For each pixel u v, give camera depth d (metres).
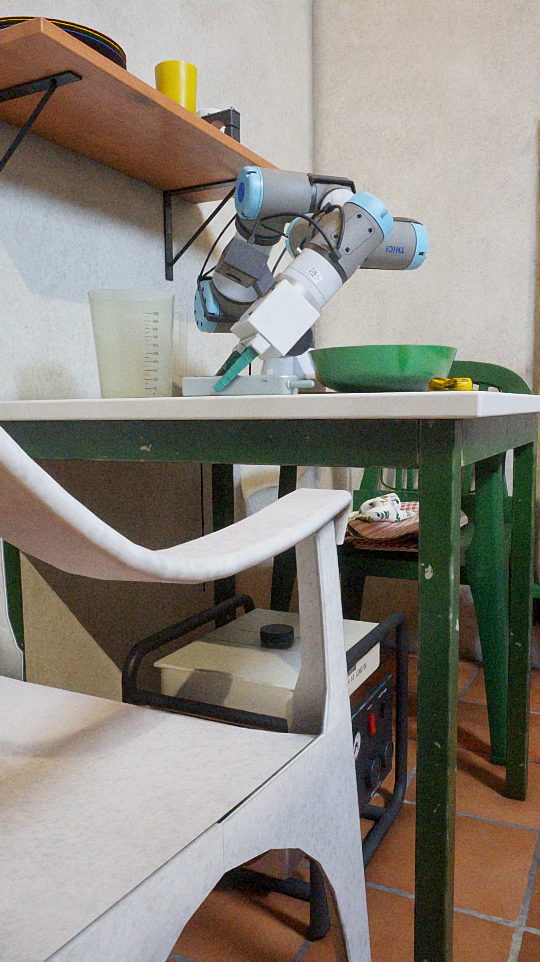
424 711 0.745
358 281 2.093
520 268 1.896
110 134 1.158
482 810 1.286
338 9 2.041
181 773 0.608
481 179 1.917
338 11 2.041
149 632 1.482
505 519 1.799
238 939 0.980
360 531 1.567
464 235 1.950
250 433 0.803
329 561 0.654
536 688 1.838
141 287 1.418
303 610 0.700
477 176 1.920
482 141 1.906
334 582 0.662
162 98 1.053
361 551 1.590
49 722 0.716
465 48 1.901
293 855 1.045
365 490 1.972
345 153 2.073
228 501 1.538
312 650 0.702
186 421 0.838
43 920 0.423
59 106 1.047
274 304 0.808
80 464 1.281
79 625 1.293
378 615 2.166
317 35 2.075
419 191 1.991
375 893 1.070
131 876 0.457
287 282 0.809
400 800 1.286
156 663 1.089
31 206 1.157
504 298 1.921
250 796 0.547
